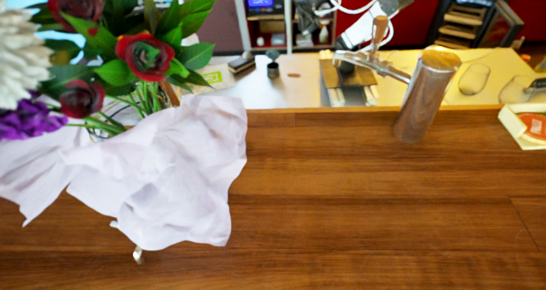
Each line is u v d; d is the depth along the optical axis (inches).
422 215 20.82
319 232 20.36
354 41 37.09
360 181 23.10
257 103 41.37
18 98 9.00
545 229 19.64
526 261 18.30
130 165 12.02
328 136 26.67
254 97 42.35
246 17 101.64
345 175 23.58
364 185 22.83
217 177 19.13
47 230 21.59
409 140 25.28
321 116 28.58
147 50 11.28
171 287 18.37
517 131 24.70
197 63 13.75
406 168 23.73
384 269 18.43
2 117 9.20
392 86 42.38
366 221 20.74
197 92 43.64
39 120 9.72
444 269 18.24
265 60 49.09
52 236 21.24
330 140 26.31
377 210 21.28
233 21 101.15
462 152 24.55
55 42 10.13
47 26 12.31
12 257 20.29
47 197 14.46
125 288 18.48
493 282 17.58
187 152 16.71
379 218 20.84
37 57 8.72
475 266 18.26
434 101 21.58
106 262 19.70
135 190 15.08
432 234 19.82
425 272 18.18
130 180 12.02
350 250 19.38
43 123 10.02
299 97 41.79
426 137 25.94
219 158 17.60
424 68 20.08
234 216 21.57
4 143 13.55
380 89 42.05
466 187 22.21
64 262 19.85
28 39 8.18
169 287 18.38
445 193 21.95
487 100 39.18
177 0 13.48
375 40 23.00
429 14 97.70
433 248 19.17
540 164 23.29
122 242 20.63
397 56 47.75
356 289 17.72
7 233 21.60
